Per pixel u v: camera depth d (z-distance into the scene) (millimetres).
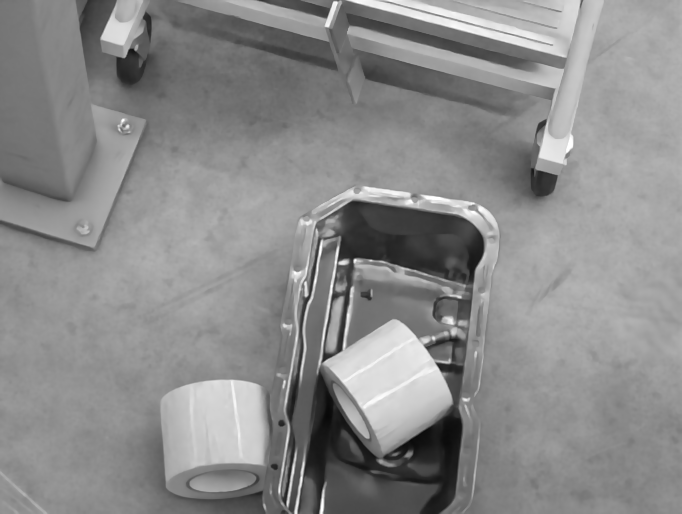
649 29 2280
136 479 1833
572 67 1942
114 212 2037
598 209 2103
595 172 2136
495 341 1981
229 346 1945
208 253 2016
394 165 2115
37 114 1856
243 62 2187
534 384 1951
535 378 1956
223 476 1819
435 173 2114
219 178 2080
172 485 1768
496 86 2202
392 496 1839
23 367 1900
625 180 2133
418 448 1888
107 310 1956
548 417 1927
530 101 2192
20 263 1981
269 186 2080
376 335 1836
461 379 1826
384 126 2149
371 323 1968
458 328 1948
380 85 2186
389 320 1972
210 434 1744
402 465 1873
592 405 1941
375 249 2007
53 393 1885
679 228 2097
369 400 1773
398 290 1997
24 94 1826
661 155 2160
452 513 1724
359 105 2164
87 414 1874
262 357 1940
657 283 2047
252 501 1832
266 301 1985
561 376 1960
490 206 2092
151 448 1858
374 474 1854
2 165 1990
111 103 2130
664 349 1993
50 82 1801
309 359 1879
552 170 1971
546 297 2022
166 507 1817
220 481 1815
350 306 1978
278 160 2104
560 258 2057
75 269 1984
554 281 2037
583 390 1952
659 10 2302
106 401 1886
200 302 1975
